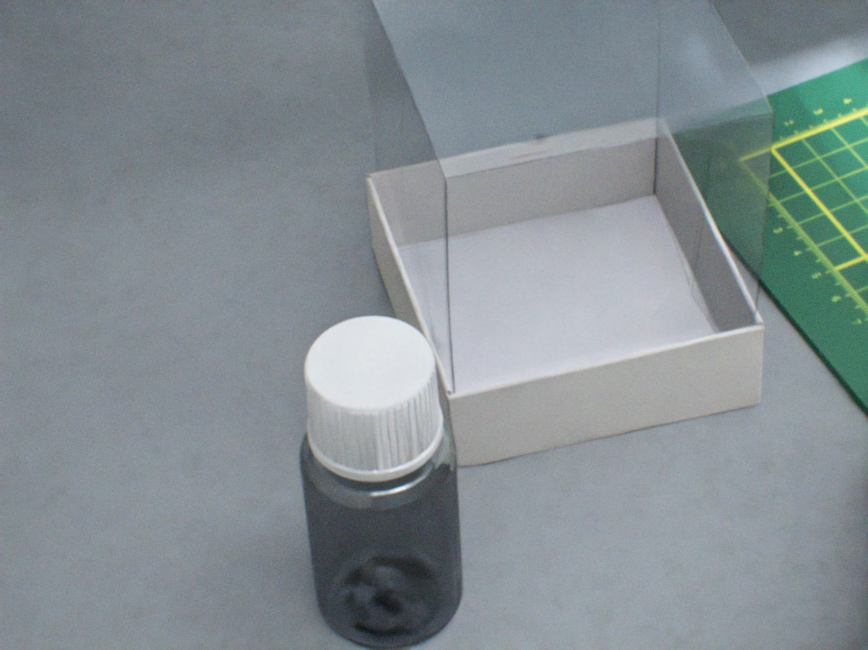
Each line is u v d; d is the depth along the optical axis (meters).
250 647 0.604
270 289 0.688
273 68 0.753
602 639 0.603
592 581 0.615
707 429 0.648
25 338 0.677
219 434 0.651
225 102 0.742
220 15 0.771
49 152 0.729
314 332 0.676
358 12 0.770
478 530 0.627
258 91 0.746
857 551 0.619
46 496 0.638
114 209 0.712
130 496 0.638
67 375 0.667
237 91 0.746
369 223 0.705
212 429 0.653
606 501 0.633
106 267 0.695
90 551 0.625
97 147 0.730
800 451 0.642
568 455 0.643
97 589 0.617
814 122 0.725
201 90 0.747
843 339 0.665
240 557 0.623
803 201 0.702
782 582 0.613
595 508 0.631
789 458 0.641
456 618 0.608
